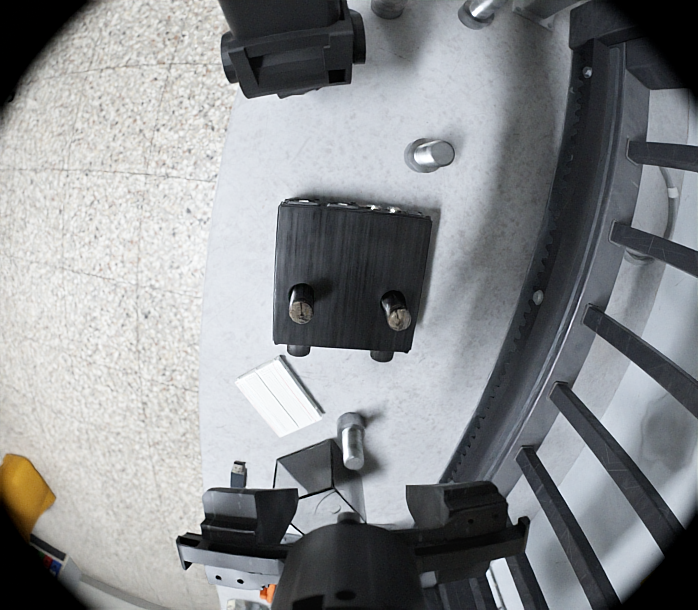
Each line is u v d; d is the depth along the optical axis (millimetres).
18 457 1092
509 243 328
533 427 298
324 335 305
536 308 279
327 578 88
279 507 182
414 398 382
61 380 963
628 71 184
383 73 267
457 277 337
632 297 360
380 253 283
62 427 1039
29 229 772
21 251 791
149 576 1488
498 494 149
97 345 925
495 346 366
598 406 418
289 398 361
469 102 278
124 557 1408
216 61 685
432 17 246
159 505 1194
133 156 749
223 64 158
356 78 268
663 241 175
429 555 130
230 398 369
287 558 120
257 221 307
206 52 672
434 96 276
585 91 216
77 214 781
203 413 375
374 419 389
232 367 356
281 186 298
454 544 138
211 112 734
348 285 291
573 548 188
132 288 872
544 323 279
